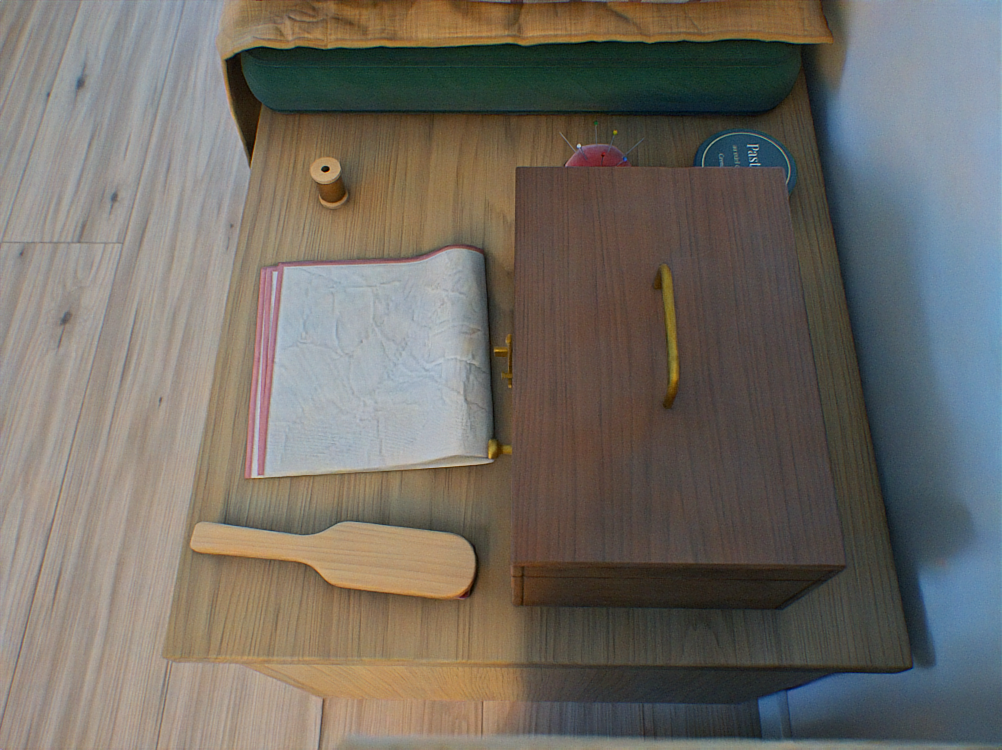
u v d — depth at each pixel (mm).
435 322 705
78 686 1022
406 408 677
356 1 753
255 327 724
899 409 663
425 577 609
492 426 671
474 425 659
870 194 721
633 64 754
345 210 776
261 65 764
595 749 252
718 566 497
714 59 752
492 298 733
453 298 704
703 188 615
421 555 616
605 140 807
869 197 723
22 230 1315
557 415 539
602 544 502
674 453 527
